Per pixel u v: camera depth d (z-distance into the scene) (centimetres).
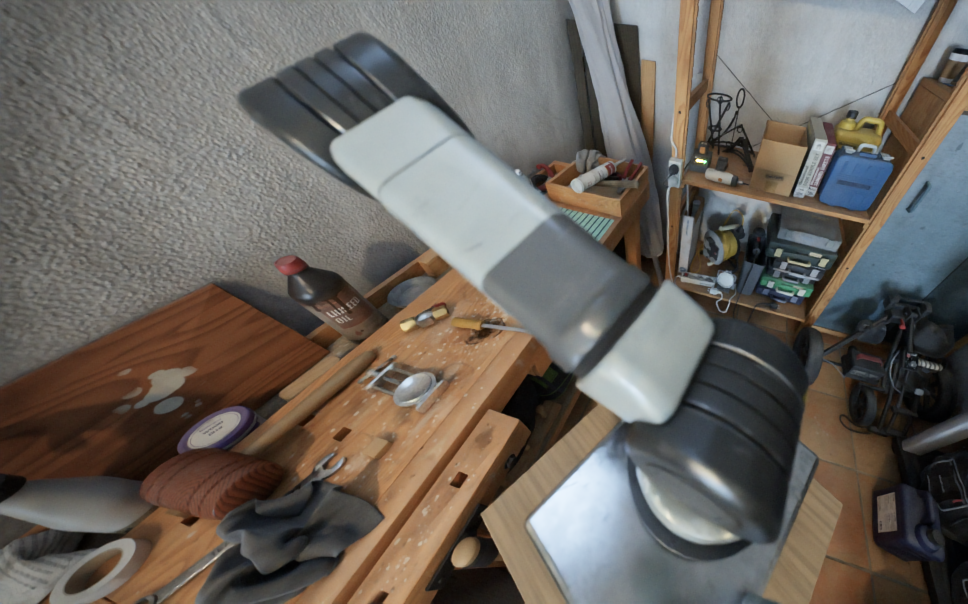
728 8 121.9
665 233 213.8
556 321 18.0
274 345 59.0
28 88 36.1
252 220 55.4
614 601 24.7
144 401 46.9
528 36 106.4
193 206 49.1
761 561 27.2
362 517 44.6
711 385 19.1
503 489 82.4
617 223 103.8
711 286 171.9
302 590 38.7
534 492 47.5
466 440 53.3
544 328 17.9
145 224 45.5
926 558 98.4
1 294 37.3
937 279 137.0
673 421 17.7
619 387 17.0
